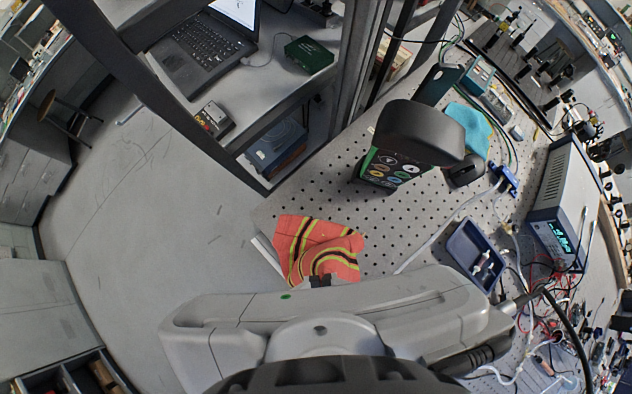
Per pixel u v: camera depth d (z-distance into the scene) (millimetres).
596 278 332
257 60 498
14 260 528
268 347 81
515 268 368
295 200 407
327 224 378
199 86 451
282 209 402
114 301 1069
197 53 481
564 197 312
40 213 1174
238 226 1262
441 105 472
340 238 309
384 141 214
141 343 1000
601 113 1002
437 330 75
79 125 1466
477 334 73
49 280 801
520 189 419
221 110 419
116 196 1286
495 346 60
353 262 300
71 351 596
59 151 1128
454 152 191
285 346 81
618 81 768
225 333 77
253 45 485
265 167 724
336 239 302
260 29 533
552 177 380
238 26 482
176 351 72
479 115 440
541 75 526
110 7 142
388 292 119
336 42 519
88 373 721
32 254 914
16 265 529
